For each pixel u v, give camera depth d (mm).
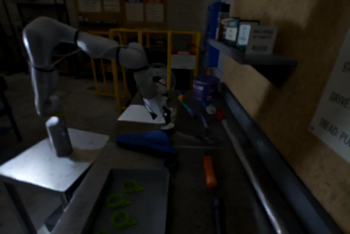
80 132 1275
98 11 4865
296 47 577
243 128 977
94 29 5059
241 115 1013
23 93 3873
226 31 915
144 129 955
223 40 1012
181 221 516
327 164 446
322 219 447
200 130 964
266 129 748
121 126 975
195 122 1041
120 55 649
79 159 1027
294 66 573
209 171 650
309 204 489
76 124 2791
